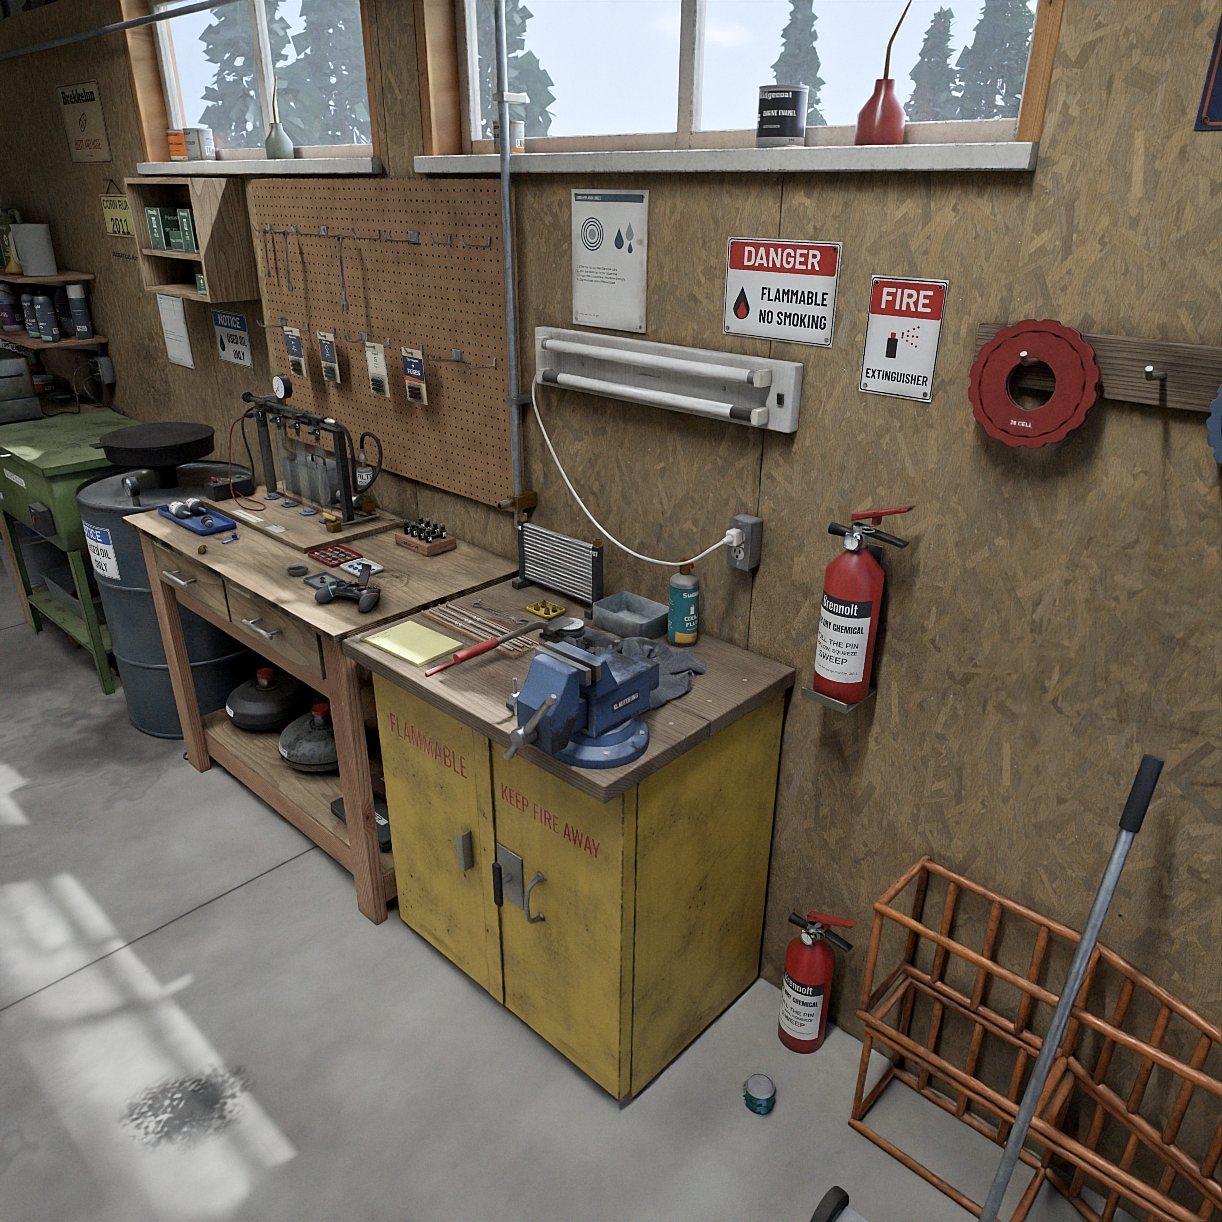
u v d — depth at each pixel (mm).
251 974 2359
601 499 2238
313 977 2352
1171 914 1588
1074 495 1489
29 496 3485
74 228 3933
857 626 1725
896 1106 2038
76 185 3785
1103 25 1277
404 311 2509
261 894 2626
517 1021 2235
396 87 2294
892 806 1922
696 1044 2180
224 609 2566
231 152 3078
